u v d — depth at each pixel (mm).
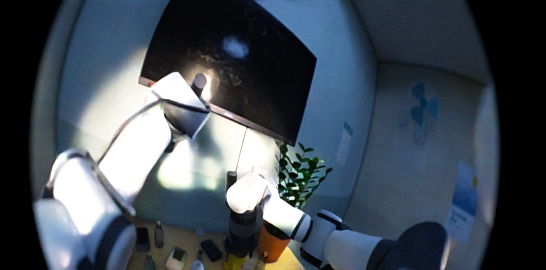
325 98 841
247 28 442
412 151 876
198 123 257
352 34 899
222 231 663
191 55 373
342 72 895
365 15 871
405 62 936
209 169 567
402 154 983
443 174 498
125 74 301
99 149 277
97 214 55
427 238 70
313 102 790
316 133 859
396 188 987
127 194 116
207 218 606
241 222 379
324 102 843
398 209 915
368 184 1296
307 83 641
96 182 71
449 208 361
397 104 1075
